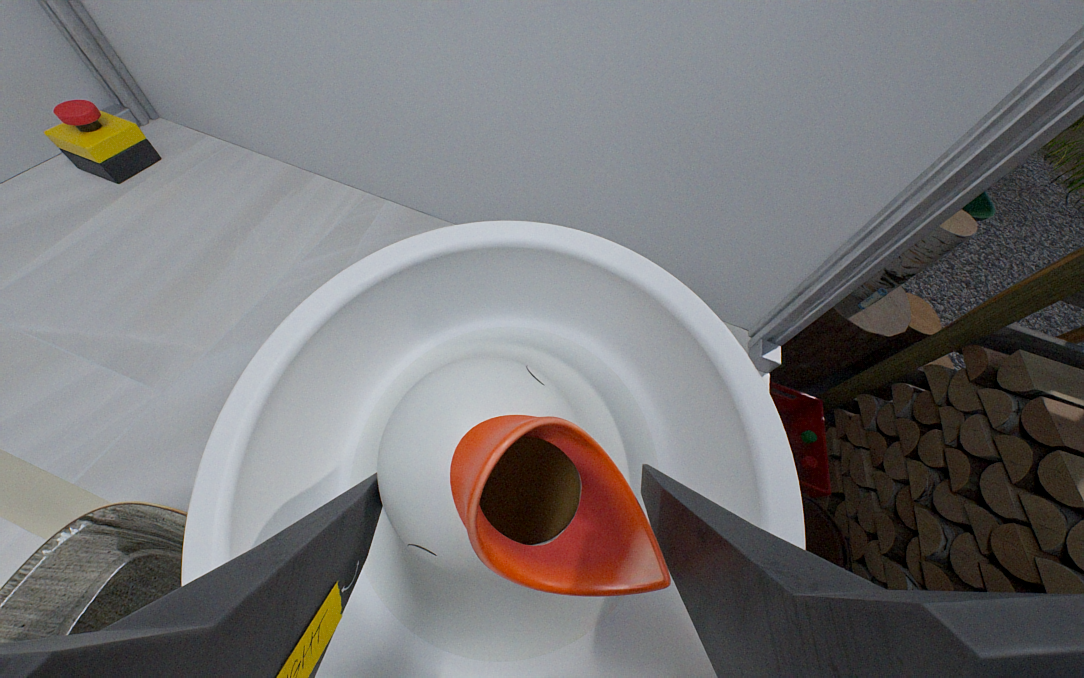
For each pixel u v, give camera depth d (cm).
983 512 80.8
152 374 39.1
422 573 13.1
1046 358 84.4
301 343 15.0
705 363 15.1
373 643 14.0
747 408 13.8
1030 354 84.4
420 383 11.3
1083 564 64.3
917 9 25.3
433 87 41.2
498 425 9.4
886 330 120.3
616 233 47.6
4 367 37.7
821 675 5.9
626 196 43.2
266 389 14.2
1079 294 79.2
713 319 15.1
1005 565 73.1
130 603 29.0
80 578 28.4
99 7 48.5
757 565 7.1
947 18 25.2
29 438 34.7
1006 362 86.1
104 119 51.2
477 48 36.6
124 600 29.0
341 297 15.6
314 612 8.1
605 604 14.6
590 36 32.7
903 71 27.8
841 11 26.6
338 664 12.9
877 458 109.3
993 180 28.4
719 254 44.8
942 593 5.5
